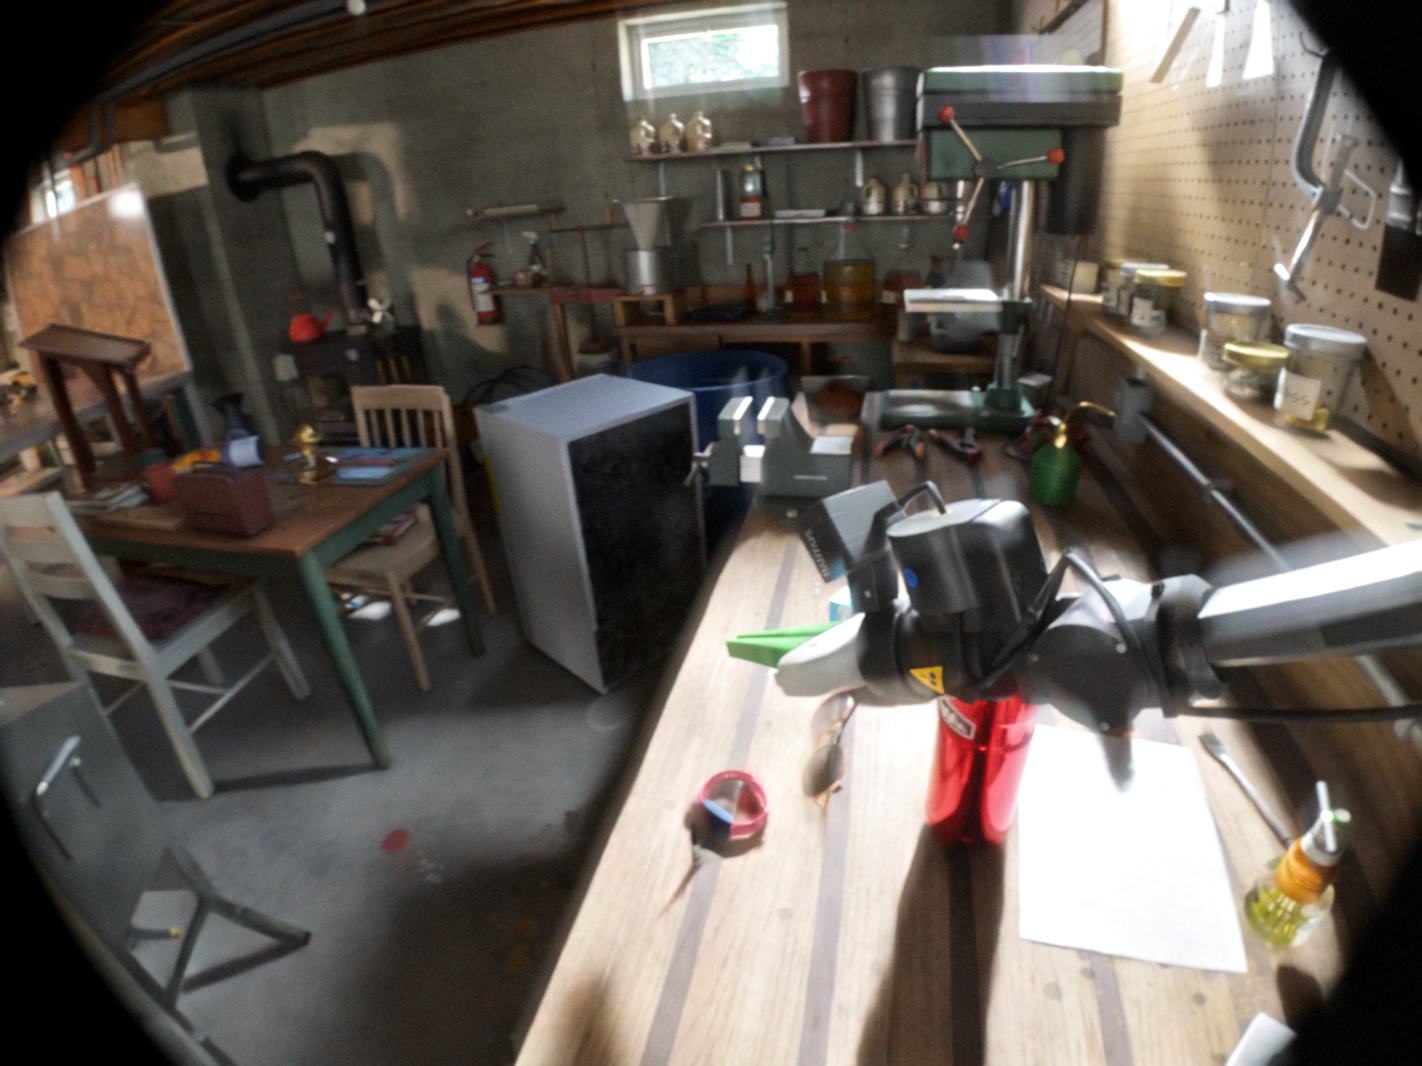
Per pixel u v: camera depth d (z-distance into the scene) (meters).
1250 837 0.507
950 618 0.363
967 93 1.161
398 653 2.311
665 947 0.473
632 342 3.085
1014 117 1.152
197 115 3.076
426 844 1.589
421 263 3.732
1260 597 0.249
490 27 3.062
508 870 1.521
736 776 0.607
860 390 1.490
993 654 0.356
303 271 3.916
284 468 1.936
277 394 3.852
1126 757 0.601
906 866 0.523
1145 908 0.465
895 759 0.626
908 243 3.150
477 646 2.258
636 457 1.876
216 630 1.773
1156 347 0.931
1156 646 0.265
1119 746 0.615
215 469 1.552
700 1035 0.415
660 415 1.898
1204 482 0.848
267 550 1.466
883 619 0.404
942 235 3.100
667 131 2.979
